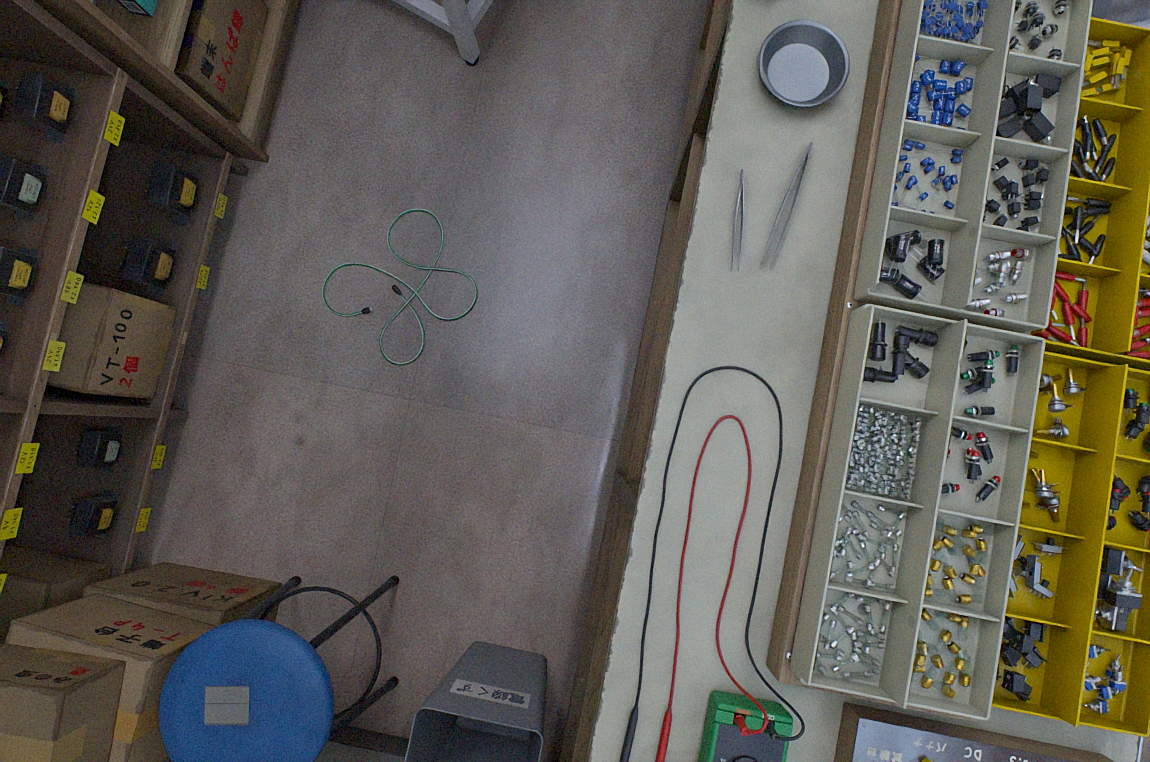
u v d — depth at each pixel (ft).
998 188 2.244
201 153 4.764
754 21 2.495
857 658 2.109
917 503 2.111
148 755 3.617
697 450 2.366
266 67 4.889
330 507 4.911
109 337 4.121
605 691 2.303
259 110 4.884
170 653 3.585
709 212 2.437
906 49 2.180
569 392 4.956
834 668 2.109
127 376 4.351
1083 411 2.338
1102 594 2.239
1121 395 2.181
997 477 2.134
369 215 5.089
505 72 5.168
